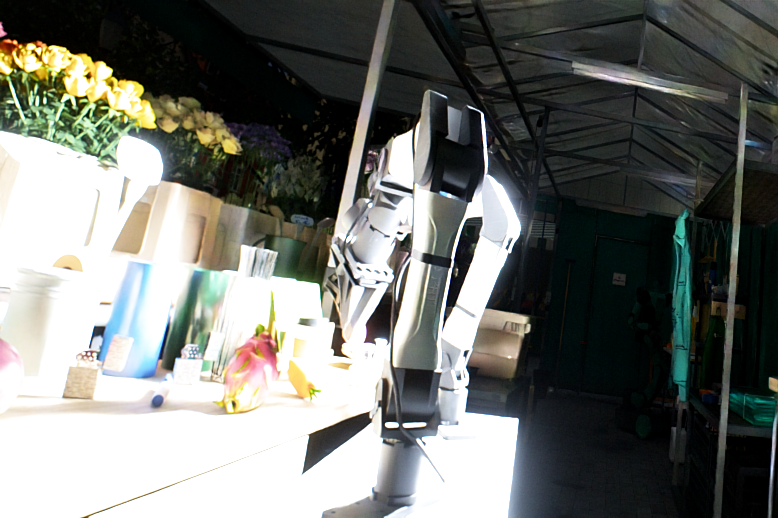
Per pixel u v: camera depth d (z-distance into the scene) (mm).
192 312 932
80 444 511
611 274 8220
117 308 799
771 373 4428
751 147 5320
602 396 8033
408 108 5396
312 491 662
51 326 655
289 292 1278
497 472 884
